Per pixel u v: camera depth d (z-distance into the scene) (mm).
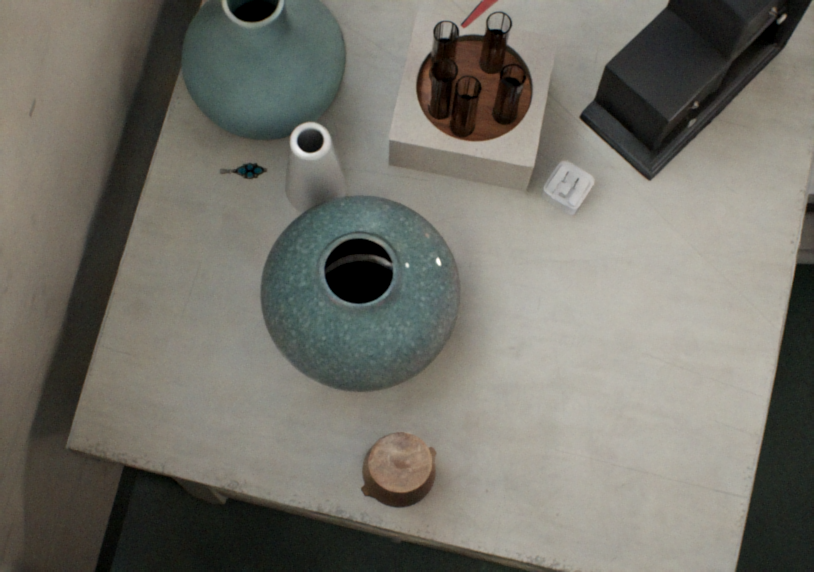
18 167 1339
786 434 2308
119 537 2246
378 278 1605
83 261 1653
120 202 1756
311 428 1569
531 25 1683
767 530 2271
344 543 2253
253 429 1567
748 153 1653
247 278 1606
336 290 1600
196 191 1628
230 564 2241
